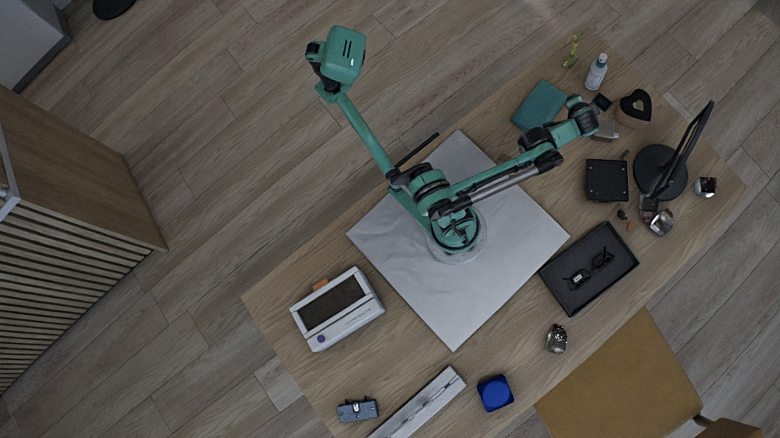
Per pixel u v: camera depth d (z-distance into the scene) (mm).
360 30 2260
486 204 1160
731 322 1634
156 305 2052
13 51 2346
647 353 1256
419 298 1126
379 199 1220
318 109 2178
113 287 2116
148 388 1951
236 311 1983
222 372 1920
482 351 1080
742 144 1810
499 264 1117
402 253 1162
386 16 2259
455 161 1202
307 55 832
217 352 1947
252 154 2173
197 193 2168
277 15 2375
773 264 1657
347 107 948
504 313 1095
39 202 1367
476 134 1224
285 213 2066
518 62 2081
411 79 2141
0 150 1303
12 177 1288
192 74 2367
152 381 1957
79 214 1567
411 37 2203
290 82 2244
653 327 1273
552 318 1073
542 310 1082
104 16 2611
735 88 1879
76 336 2081
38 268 1559
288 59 2284
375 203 1219
